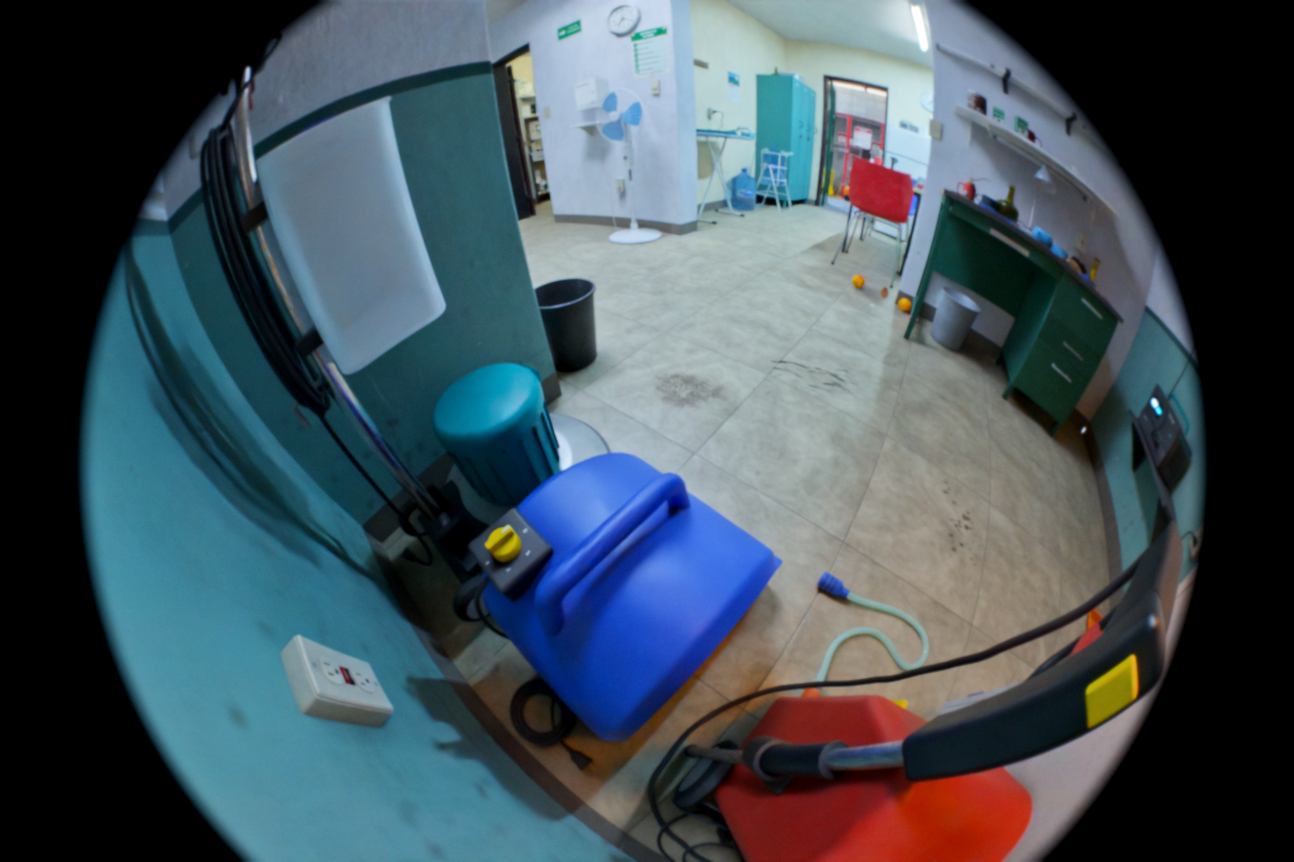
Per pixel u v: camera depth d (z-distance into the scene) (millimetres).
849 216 1928
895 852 73
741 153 2788
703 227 2495
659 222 2333
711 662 624
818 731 273
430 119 373
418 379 723
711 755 383
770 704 555
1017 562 620
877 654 580
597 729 340
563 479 445
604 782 476
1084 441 861
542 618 328
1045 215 519
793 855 119
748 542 427
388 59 190
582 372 1228
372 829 99
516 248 740
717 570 364
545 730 545
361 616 415
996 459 865
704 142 2353
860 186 1471
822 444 958
